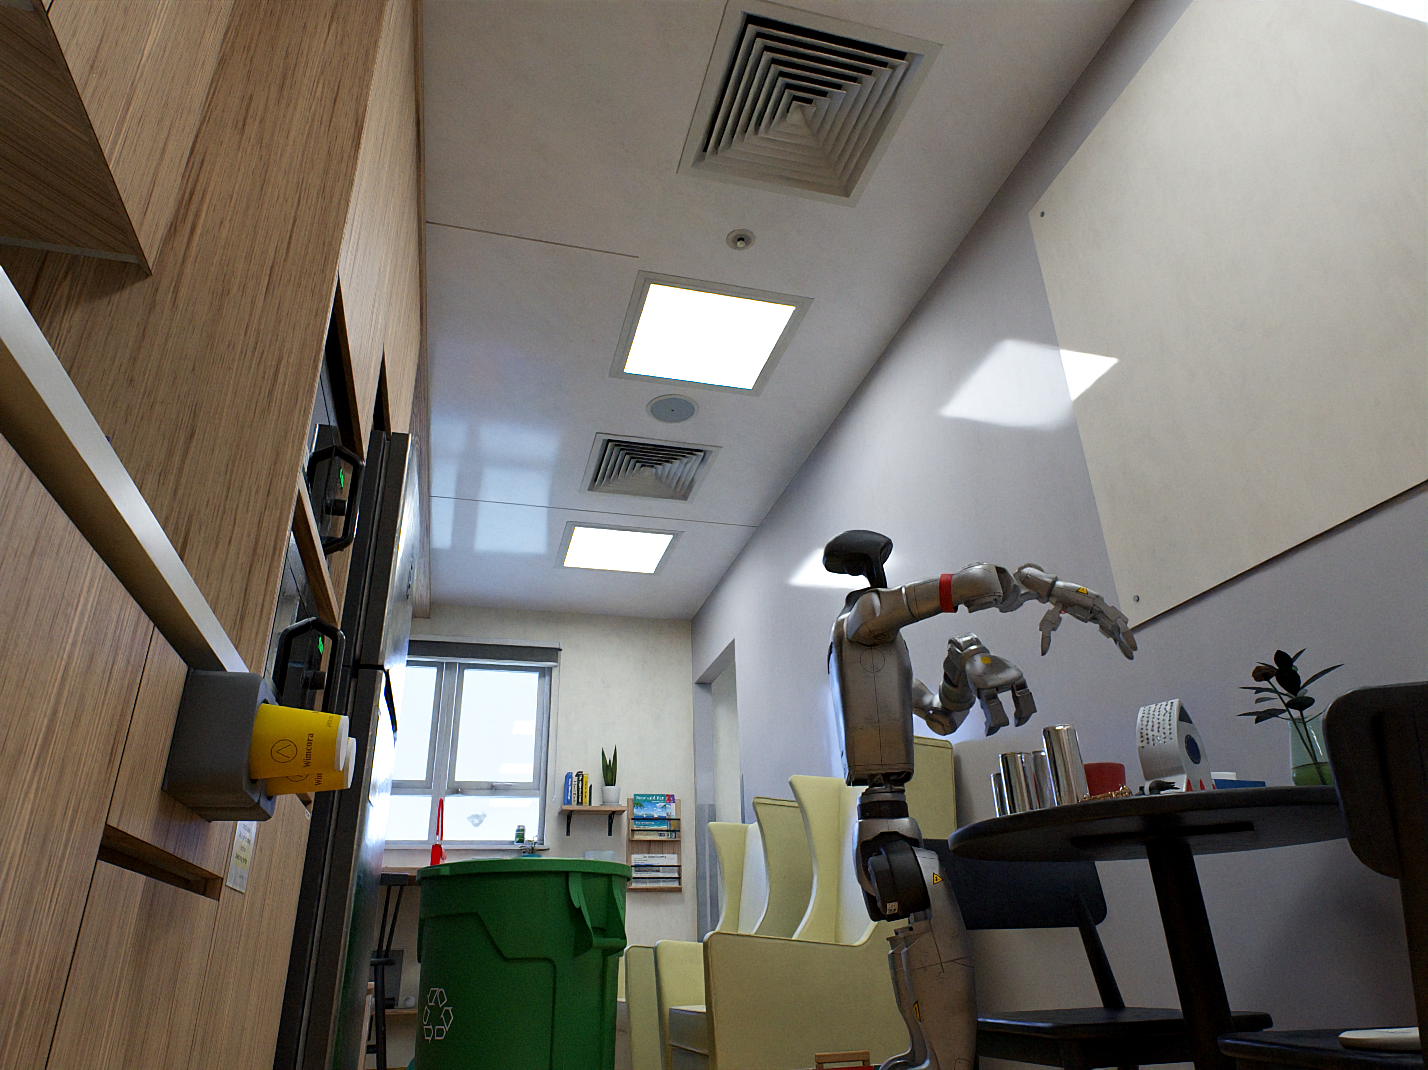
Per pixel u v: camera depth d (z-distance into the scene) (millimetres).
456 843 5491
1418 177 1572
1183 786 1473
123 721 729
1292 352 1788
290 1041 1667
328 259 1499
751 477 4593
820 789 3405
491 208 2929
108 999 752
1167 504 2077
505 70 2484
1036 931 2411
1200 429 2001
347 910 1779
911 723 1587
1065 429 2479
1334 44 1757
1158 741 1536
